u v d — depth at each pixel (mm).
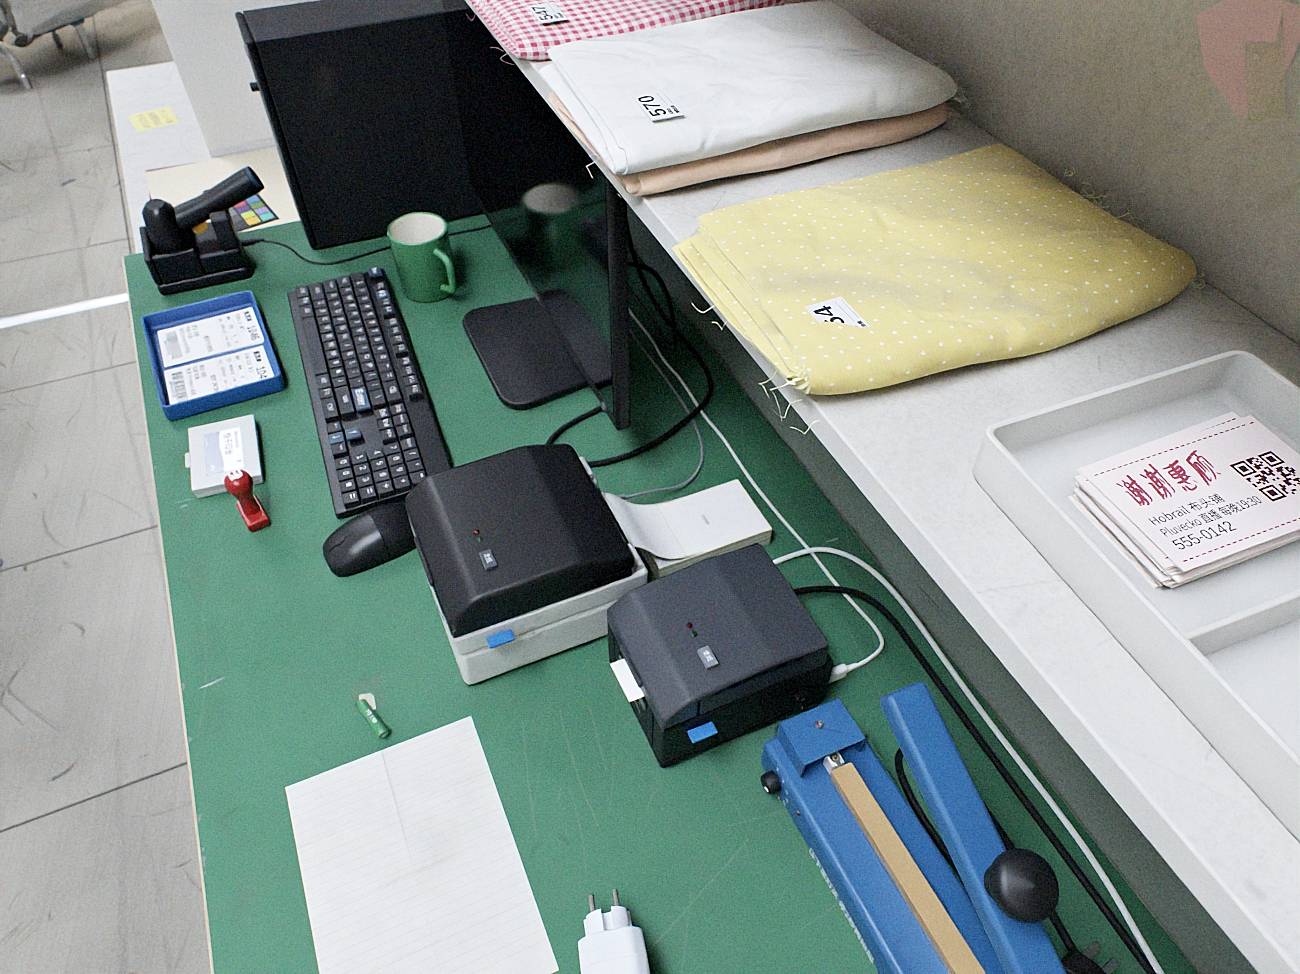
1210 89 515
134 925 1506
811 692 859
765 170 626
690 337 1265
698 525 1007
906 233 539
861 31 688
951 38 680
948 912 720
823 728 795
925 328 478
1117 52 560
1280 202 499
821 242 533
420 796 829
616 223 831
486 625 839
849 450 459
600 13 768
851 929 755
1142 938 741
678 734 804
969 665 908
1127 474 416
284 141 1273
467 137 1256
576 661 922
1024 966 582
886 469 447
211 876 784
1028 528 412
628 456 1106
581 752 857
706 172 605
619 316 905
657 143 582
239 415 1159
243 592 978
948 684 905
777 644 801
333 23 1214
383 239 1422
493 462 918
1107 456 448
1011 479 413
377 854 795
